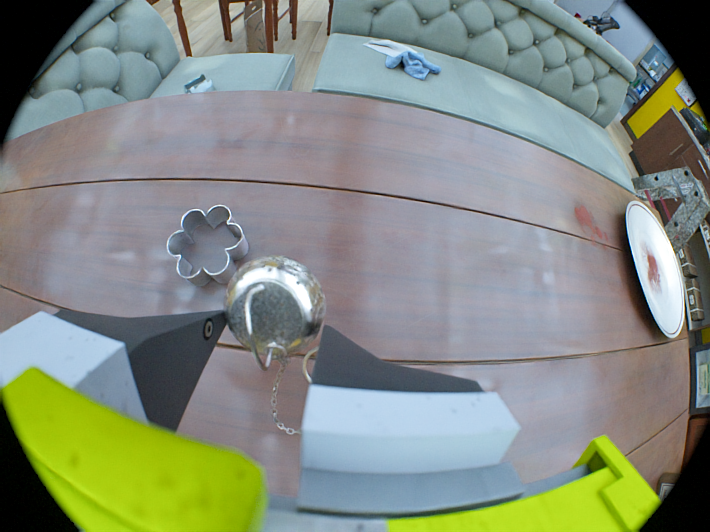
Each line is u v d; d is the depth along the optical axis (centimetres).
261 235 24.1
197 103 28.8
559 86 103.9
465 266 26.1
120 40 47.8
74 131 25.2
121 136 25.8
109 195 23.0
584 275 28.7
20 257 18.0
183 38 103.2
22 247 18.4
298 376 20.8
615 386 24.3
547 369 23.8
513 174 31.9
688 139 109.4
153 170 24.7
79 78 39.6
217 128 27.6
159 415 5.5
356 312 23.1
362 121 30.7
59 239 20.1
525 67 100.3
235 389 19.6
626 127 225.4
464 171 30.4
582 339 25.7
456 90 90.8
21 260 17.9
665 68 325.0
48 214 20.6
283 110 29.7
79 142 24.6
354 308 23.2
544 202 31.4
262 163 26.7
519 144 34.7
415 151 30.2
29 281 17.6
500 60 100.5
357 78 83.4
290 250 24.1
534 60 95.4
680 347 29.2
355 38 96.3
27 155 22.4
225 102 29.3
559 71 96.4
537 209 30.6
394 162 29.1
